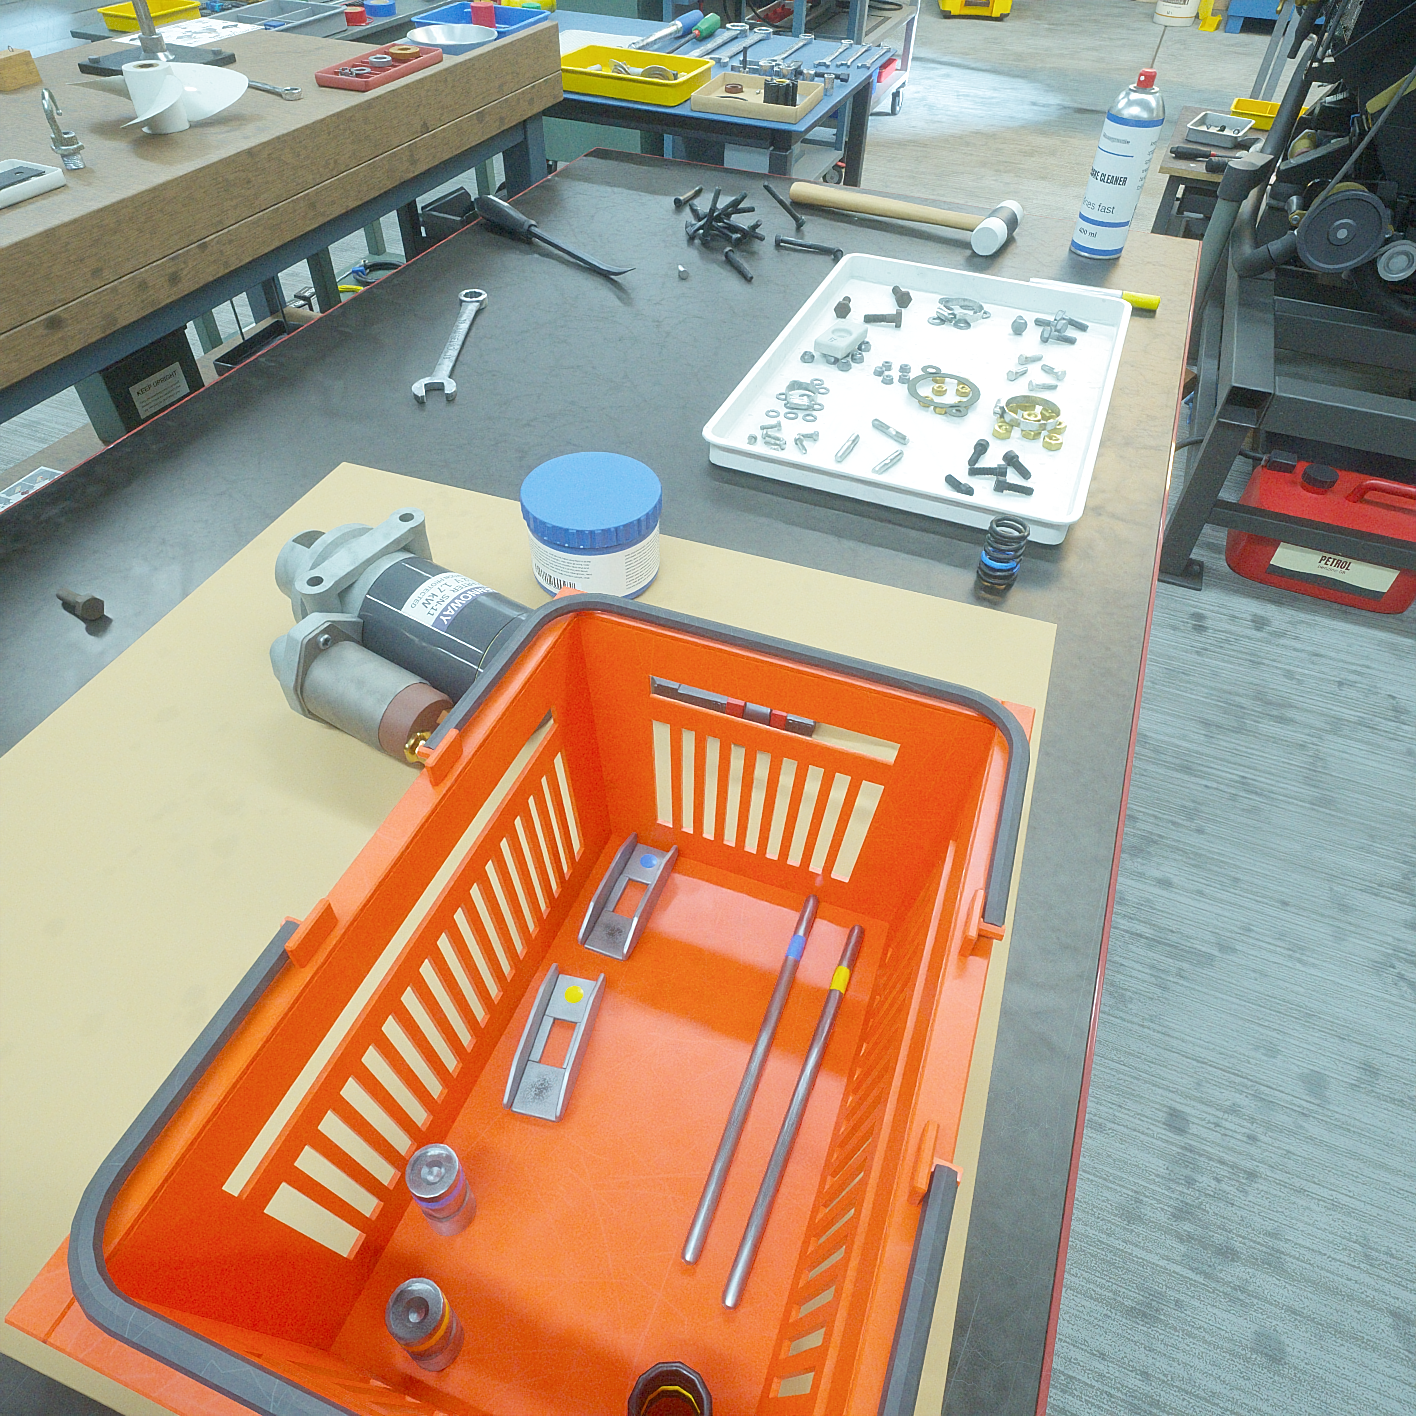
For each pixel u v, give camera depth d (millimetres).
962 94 4768
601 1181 438
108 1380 387
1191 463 2069
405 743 564
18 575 746
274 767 611
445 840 409
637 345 1040
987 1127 467
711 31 1815
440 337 1043
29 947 520
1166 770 1696
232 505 817
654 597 737
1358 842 1594
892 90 4196
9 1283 410
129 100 1213
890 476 862
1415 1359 1088
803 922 526
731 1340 396
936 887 431
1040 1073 487
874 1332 270
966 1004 340
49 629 704
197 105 1211
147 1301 297
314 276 1949
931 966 375
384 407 937
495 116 1335
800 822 589
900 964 448
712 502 835
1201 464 1896
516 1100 459
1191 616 1992
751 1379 387
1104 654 708
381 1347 392
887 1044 409
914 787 476
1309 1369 1079
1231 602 2027
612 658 496
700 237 1240
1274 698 1828
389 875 378
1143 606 748
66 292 850
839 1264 334
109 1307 261
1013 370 987
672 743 515
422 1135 430
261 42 1528
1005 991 518
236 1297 334
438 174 1305
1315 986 1409
